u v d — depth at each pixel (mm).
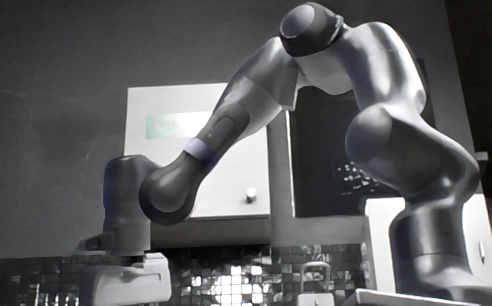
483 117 3926
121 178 1629
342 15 2630
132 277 1649
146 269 1673
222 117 1583
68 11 2688
